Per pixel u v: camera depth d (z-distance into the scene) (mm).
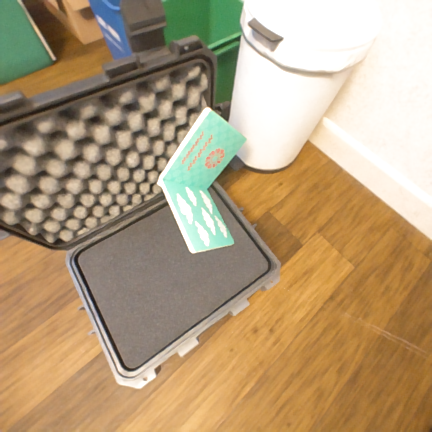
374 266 662
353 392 532
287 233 685
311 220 709
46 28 1006
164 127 391
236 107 613
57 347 526
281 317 587
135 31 251
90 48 972
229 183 743
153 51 287
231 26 781
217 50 625
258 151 669
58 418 476
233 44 642
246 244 537
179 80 333
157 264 503
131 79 281
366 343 576
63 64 919
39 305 559
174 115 375
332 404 519
